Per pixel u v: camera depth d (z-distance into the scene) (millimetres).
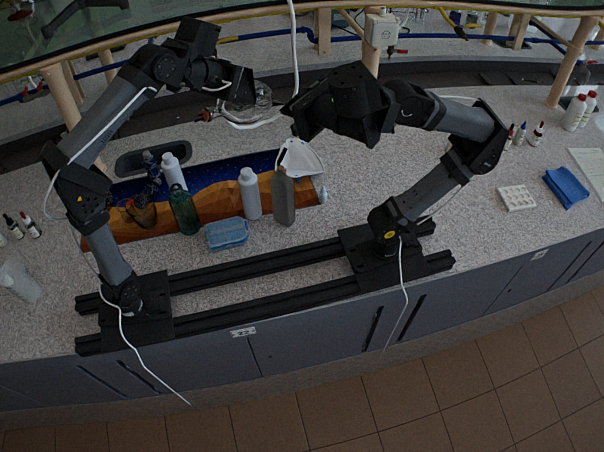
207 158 1246
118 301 816
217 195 1151
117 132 1468
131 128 1518
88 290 968
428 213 1102
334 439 1531
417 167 1210
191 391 1354
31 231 1040
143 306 882
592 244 1237
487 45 1768
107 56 1413
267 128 1327
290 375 1435
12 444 1441
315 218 1096
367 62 1138
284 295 916
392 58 1633
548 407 1529
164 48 554
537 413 1519
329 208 1116
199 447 1507
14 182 1229
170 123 1522
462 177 764
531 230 1062
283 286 975
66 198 538
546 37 1932
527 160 1241
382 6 984
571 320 1787
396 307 1130
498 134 665
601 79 1855
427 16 1948
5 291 960
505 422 1515
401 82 592
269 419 1588
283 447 1514
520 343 1740
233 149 1268
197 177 1196
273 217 1101
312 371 1458
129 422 1556
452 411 1573
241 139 1296
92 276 994
